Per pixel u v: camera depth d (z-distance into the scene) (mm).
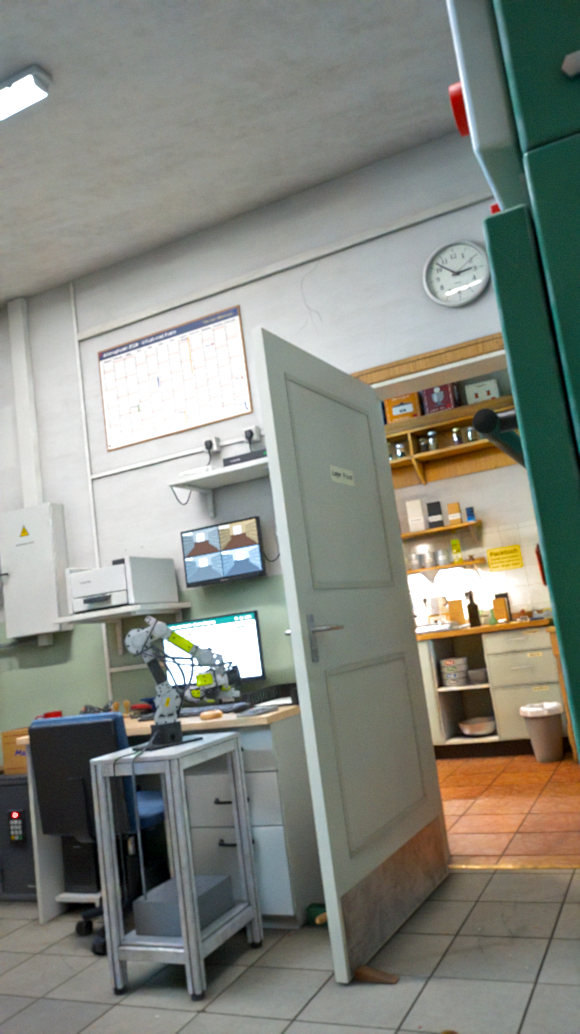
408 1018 2060
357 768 2598
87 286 4198
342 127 3253
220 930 2487
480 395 6162
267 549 3611
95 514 4050
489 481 6300
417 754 3073
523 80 494
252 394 3710
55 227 3706
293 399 2698
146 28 2601
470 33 522
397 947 2516
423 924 2675
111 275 4133
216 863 2902
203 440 3753
